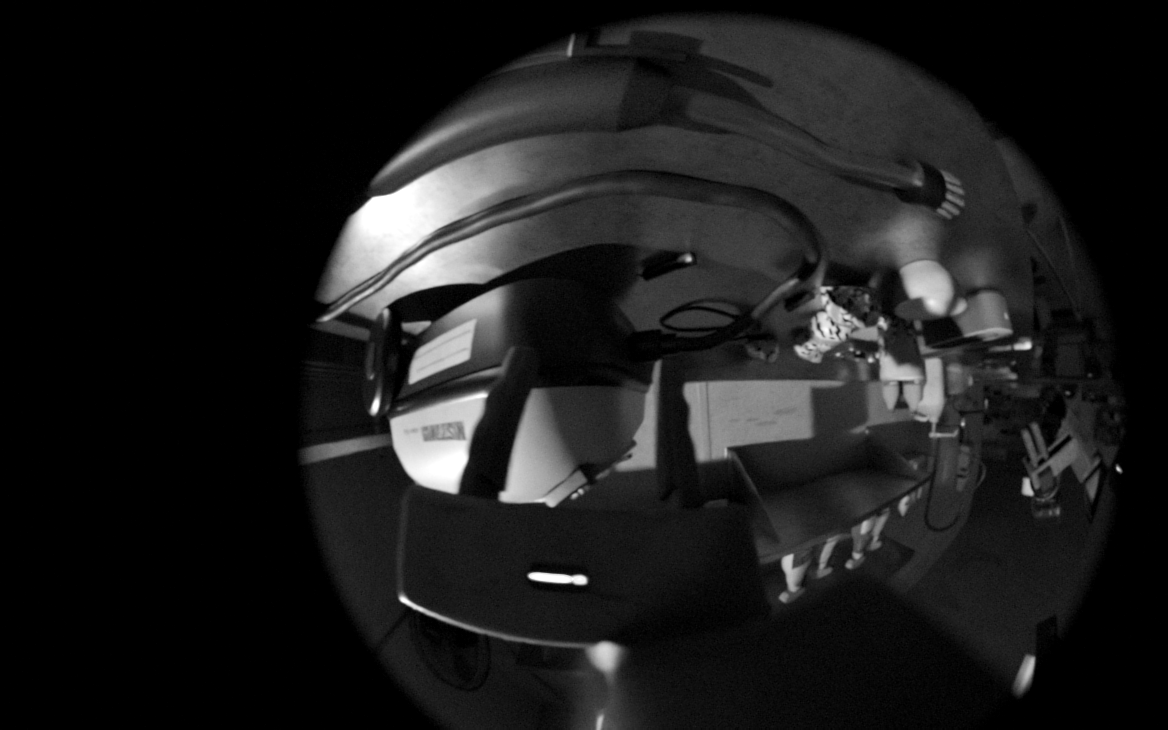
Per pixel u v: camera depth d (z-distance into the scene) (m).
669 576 0.058
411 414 0.103
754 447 0.671
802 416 0.714
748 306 0.347
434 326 0.106
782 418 0.692
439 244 0.053
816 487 0.681
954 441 1.220
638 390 0.249
